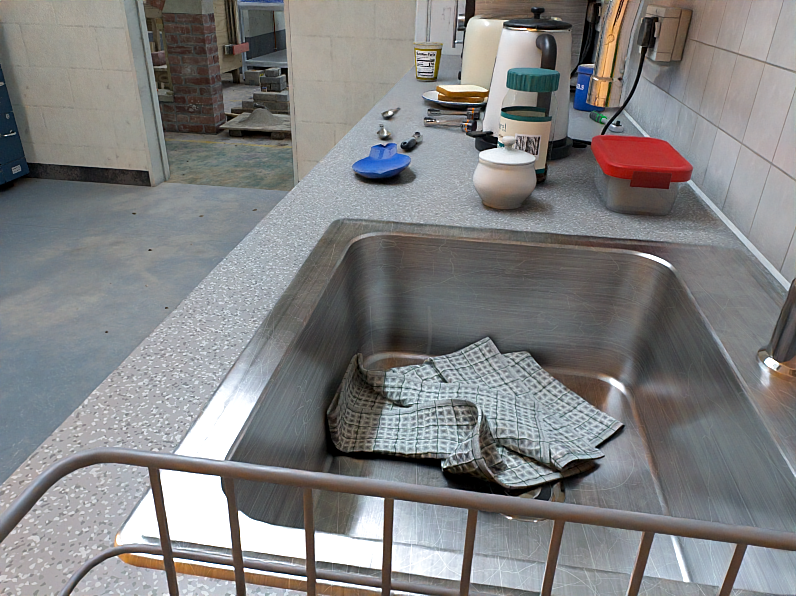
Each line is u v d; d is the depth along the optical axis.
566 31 1.013
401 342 0.816
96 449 0.226
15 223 3.177
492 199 0.836
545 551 0.547
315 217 0.800
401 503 0.592
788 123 0.681
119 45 3.392
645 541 0.208
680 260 0.700
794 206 0.652
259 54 8.141
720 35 0.910
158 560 0.326
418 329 0.805
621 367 0.770
